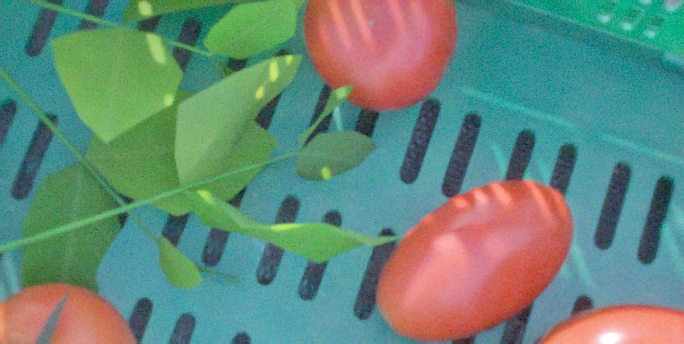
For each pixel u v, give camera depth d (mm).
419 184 384
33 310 334
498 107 391
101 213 376
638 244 380
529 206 348
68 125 388
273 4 351
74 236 372
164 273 362
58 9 382
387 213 382
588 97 392
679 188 384
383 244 393
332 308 374
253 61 394
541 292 355
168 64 362
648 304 347
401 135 388
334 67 360
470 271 340
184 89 391
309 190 383
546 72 394
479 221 344
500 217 345
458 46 396
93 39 365
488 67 394
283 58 370
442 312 342
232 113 367
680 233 381
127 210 370
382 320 373
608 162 386
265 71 369
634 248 379
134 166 374
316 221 381
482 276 340
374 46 355
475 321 345
